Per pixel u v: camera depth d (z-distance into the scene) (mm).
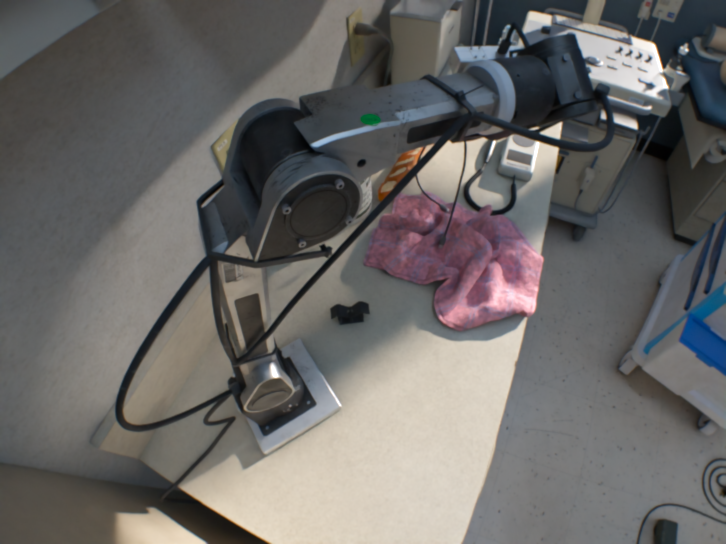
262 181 225
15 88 255
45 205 317
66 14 207
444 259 660
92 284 397
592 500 1146
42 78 274
